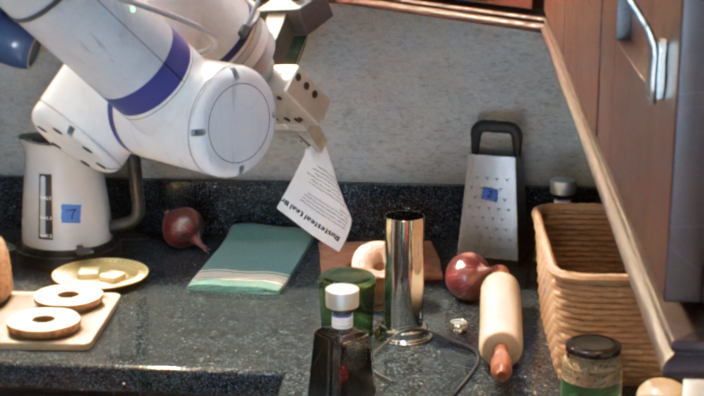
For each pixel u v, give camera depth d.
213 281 2.208
